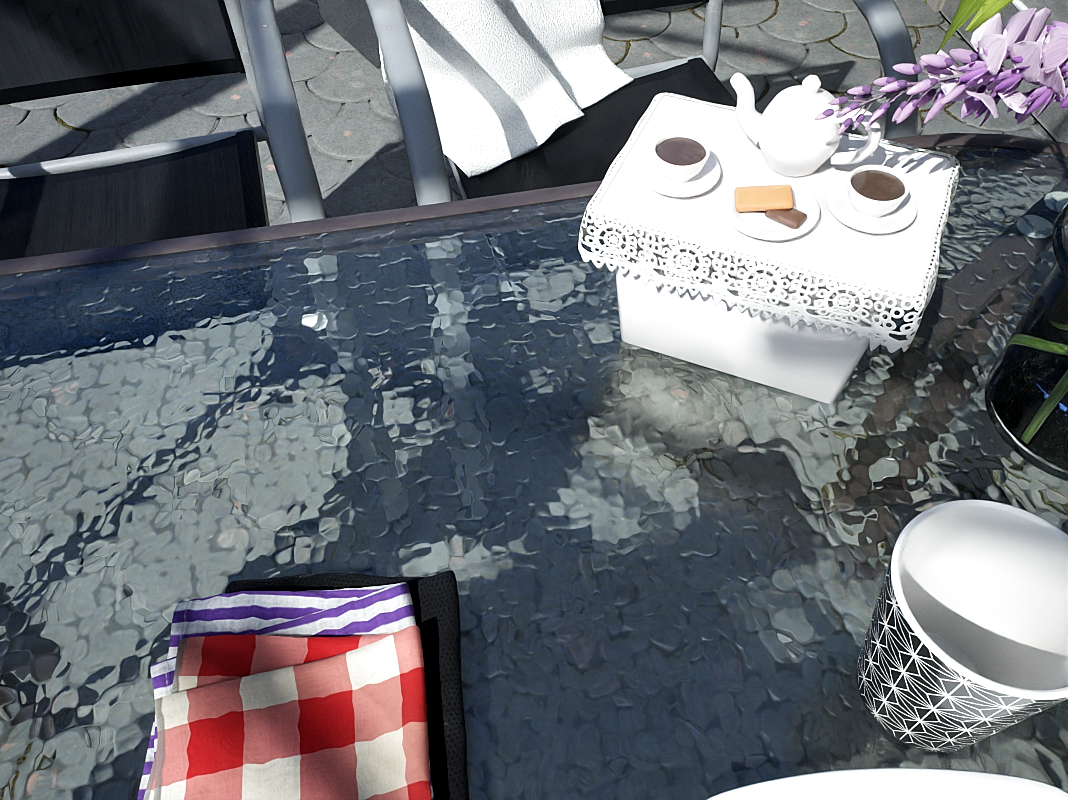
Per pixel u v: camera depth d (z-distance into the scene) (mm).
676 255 509
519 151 1143
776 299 484
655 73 1266
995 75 416
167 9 1087
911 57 935
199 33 1112
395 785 400
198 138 1190
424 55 1136
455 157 1121
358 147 1893
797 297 476
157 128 1941
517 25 1193
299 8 2238
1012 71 396
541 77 1169
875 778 402
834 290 467
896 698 404
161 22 1095
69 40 1086
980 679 344
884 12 939
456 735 420
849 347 512
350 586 472
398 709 419
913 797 398
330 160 1868
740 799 396
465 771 412
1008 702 349
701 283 519
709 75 1237
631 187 510
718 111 553
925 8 2186
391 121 1948
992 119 1912
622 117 1208
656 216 494
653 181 506
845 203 493
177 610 462
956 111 1933
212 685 431
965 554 415
